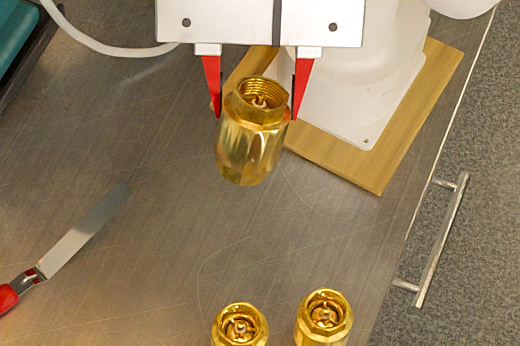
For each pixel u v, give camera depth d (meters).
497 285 2.013
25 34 1.099
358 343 0.986
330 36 0.729
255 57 1.122
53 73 1.112
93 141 1.076
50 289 0.999
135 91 1.106
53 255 1.009
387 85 1.038
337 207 1.052
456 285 2.010
